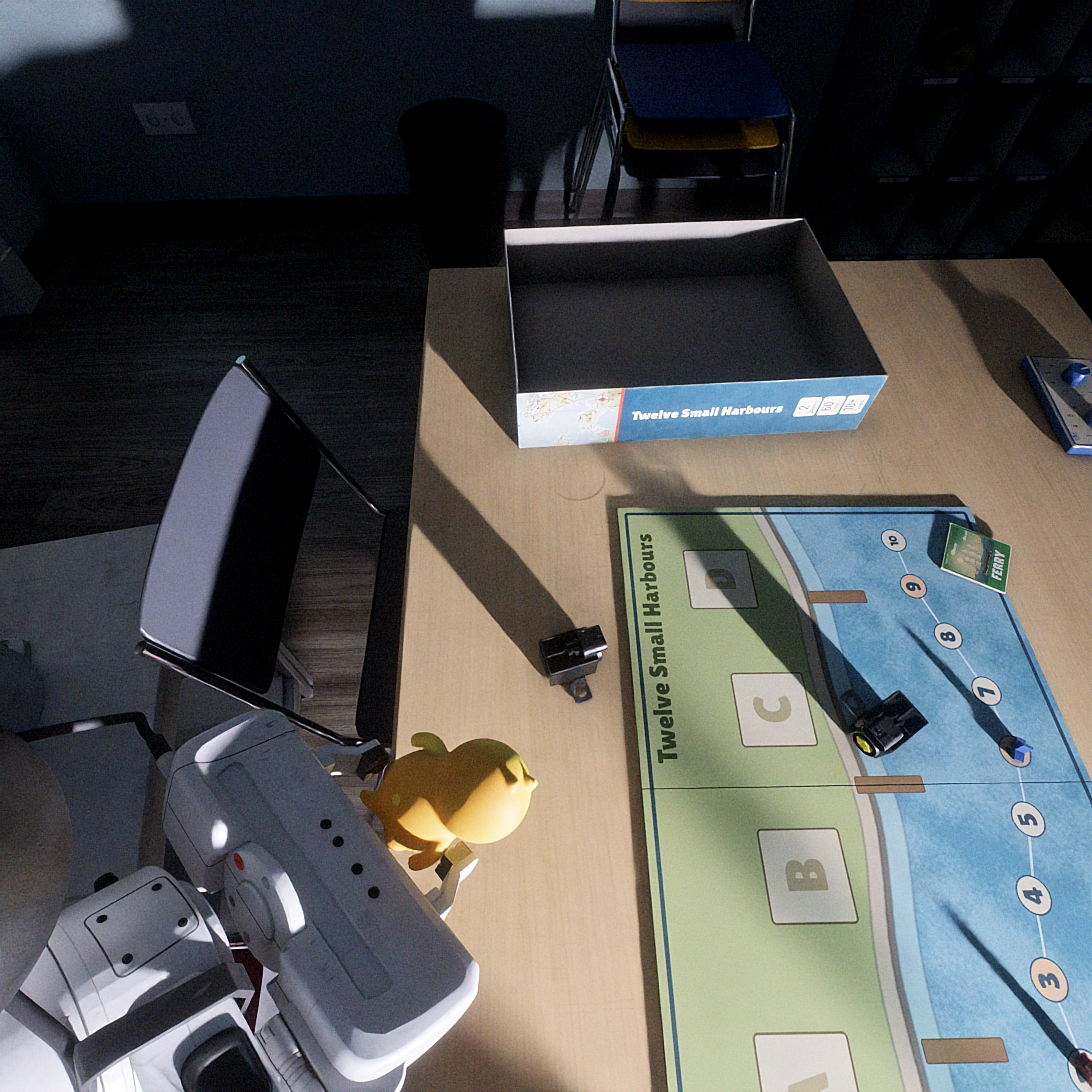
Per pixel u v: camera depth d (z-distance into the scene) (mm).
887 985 452
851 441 730
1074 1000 448
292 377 1832
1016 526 668
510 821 353
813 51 1861
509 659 588
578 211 2138
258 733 373
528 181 2156
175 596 620
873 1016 443
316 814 347
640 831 510
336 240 2191
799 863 495
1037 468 711
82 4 1691
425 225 1975
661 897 482
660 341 816
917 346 818
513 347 688
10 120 1919
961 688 571
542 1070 429
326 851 332
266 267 2110
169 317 1974
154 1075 225
